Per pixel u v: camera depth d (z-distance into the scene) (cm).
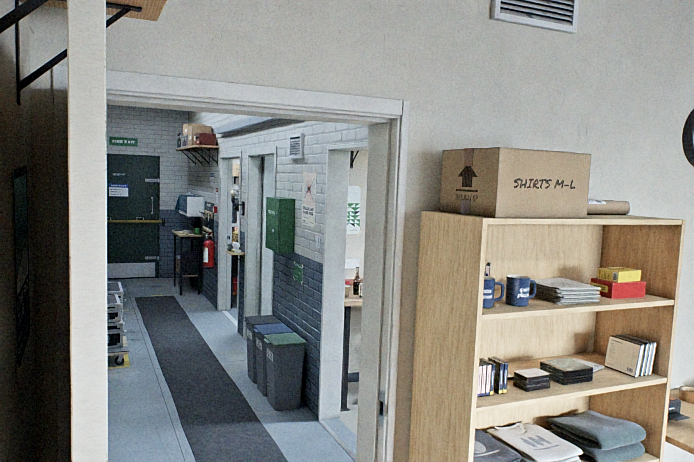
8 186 109.9
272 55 180.7
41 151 157.4
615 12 237.3
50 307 162.4
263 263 639.9
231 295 796.5
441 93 207.3
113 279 975.8
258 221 637.7
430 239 200.6
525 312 185.1
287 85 183.7
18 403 123.0
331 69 189.2
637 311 228.6
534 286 197.0
